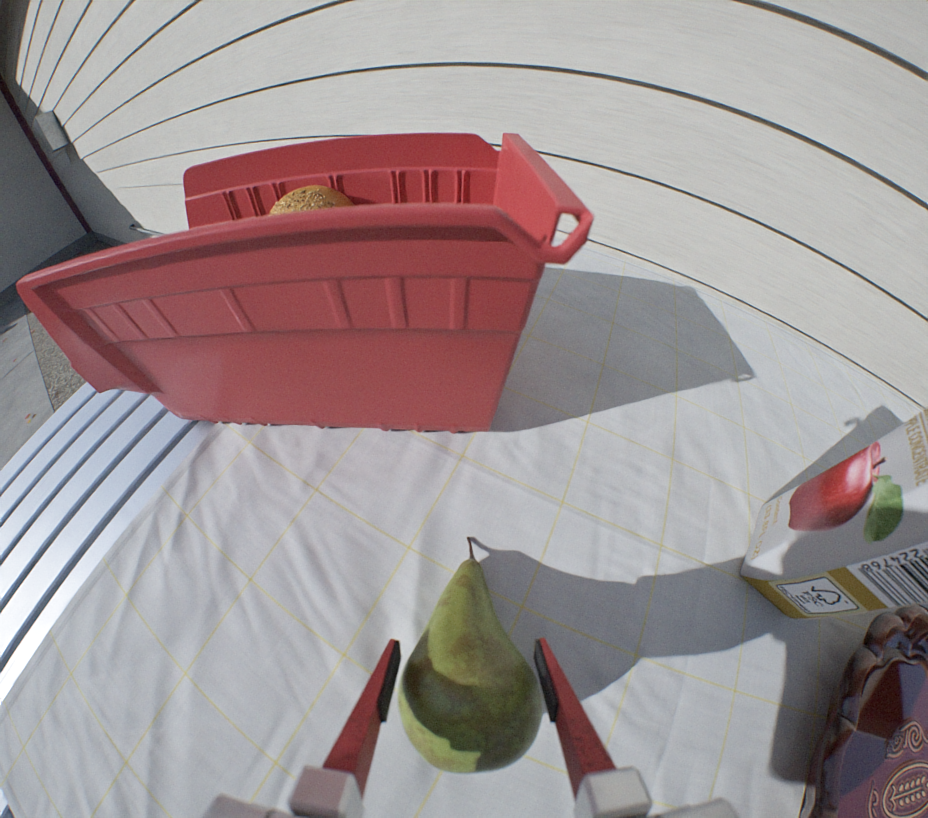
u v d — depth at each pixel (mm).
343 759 59
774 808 71
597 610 150
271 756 103
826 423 223
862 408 235
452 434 218
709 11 220
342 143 179
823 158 263
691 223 455
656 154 405
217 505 182
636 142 409
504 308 117
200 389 172
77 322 113
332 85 559
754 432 218
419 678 97
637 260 566
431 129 558
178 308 114
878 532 75
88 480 185
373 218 83
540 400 236
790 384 253
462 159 189
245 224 83
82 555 156
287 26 466
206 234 83
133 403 233
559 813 91
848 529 90
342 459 205
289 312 120
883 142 192
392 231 90
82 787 70
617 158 443
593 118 415
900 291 282
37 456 194
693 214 443
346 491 192
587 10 292
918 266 244
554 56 363
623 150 429
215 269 99
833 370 271
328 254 97
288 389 170
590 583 159
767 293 447
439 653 105
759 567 137
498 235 91
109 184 1549
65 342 120
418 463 205
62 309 104
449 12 366
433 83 484
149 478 191
